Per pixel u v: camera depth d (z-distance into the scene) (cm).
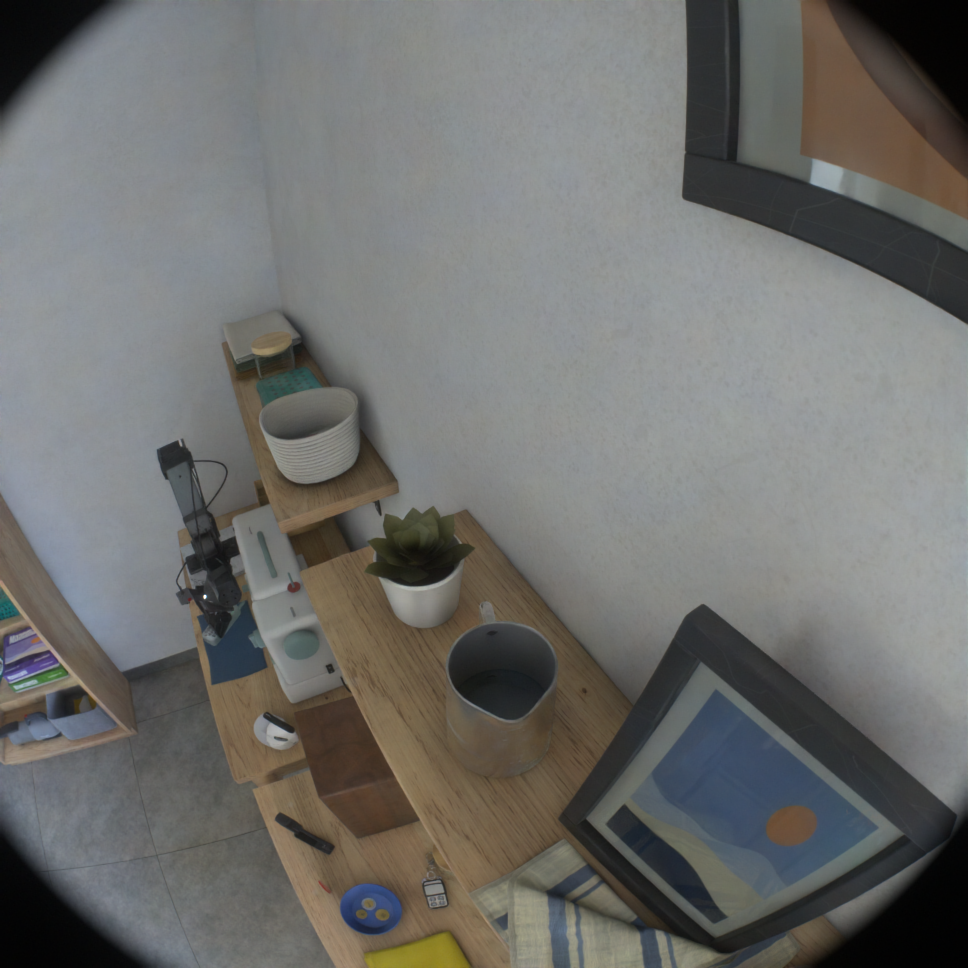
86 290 112.3
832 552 21.3
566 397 37.9
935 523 15.7
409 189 48.8
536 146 30.4
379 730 40.7
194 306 133.5
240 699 111.2
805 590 23.4
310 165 78.5
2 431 114.1
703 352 25.4
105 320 120.1
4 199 82.5
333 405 89.3
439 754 39.0
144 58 84.2
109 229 107.4
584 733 40.1
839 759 15.8
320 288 95.2
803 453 21.6
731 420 25.2
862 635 20.3
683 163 21.6
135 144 98.2
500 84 30.6
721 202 19.2
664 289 26.2
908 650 17.7
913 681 17.4
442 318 51.9
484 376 48.0
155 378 137.8
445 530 47.5
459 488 62.6
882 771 14.3
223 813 146.4
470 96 34.1
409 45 38.2
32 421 119.6
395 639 48.2
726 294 22.7
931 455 15.3
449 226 44.3
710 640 21.1
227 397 153.9
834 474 20.3
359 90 51.2
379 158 52.6
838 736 16.2
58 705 155.3
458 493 63.4
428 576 47.7
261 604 101.4
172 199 113.2
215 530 139.4
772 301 20.5
